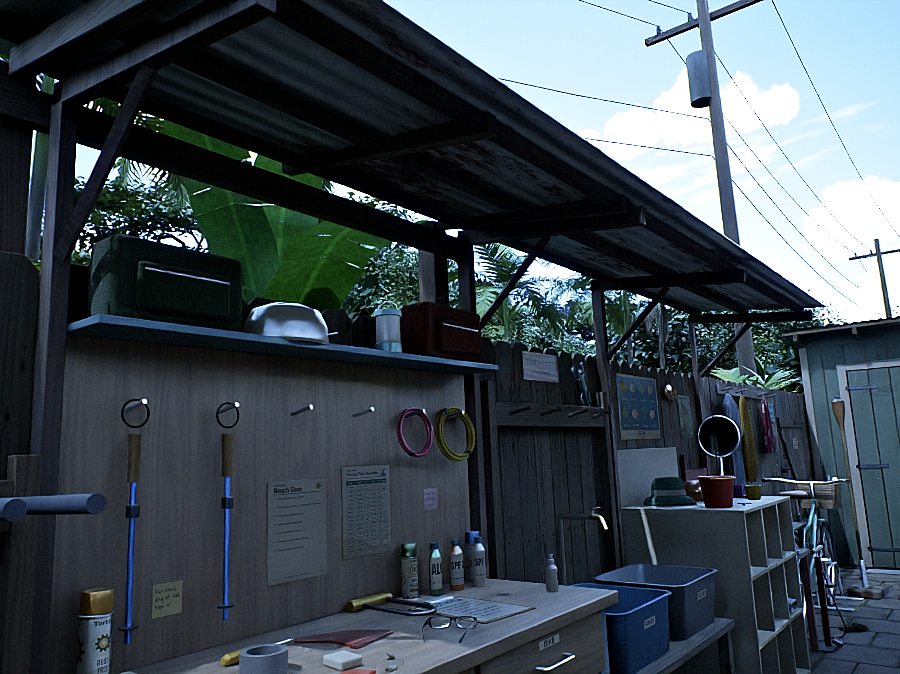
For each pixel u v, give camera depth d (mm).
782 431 6591
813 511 5536
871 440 7104
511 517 2929
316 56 1527
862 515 7078
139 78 1408
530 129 1866
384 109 1789
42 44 1531
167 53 1353
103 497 1145
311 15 1330
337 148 2093
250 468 1916
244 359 1950
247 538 1878
